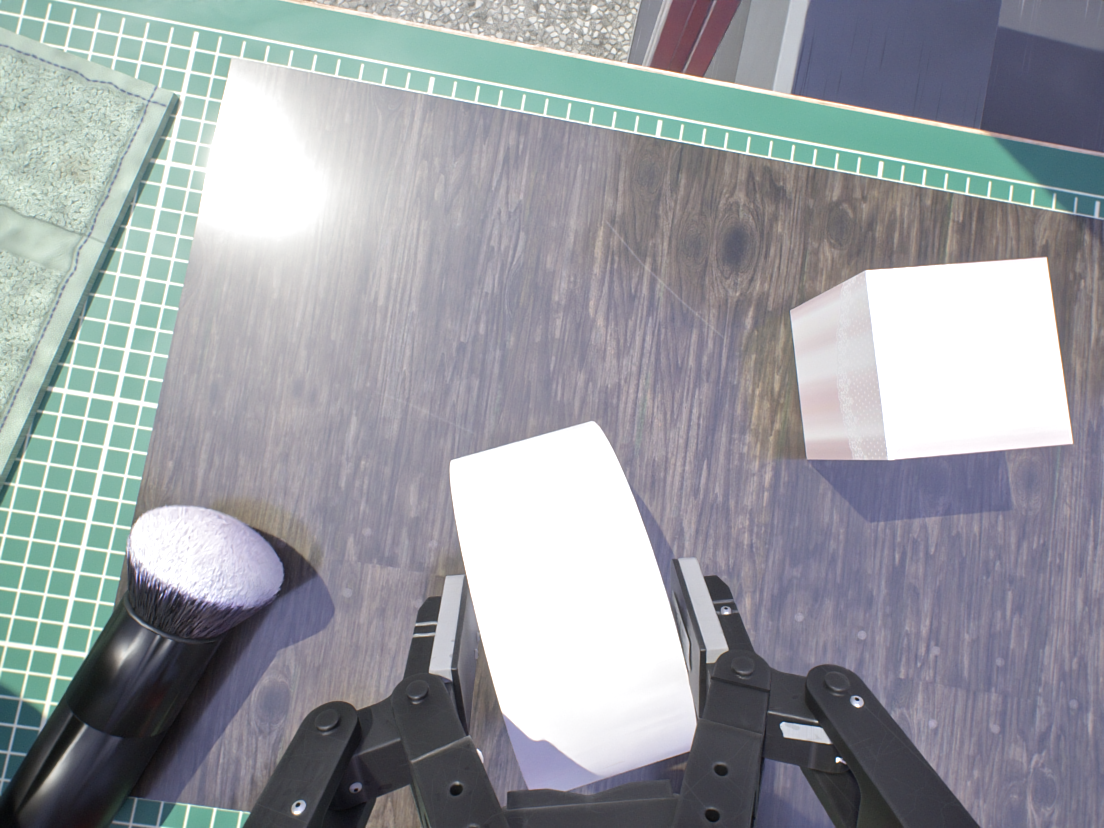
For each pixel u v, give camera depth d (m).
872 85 0.716
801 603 0.286
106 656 0.231
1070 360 0.302
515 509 0.189
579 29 1.154
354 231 0.287
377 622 0.275
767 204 0.299
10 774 0.264
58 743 0.230
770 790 0.279
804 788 0.280
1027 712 0.288
